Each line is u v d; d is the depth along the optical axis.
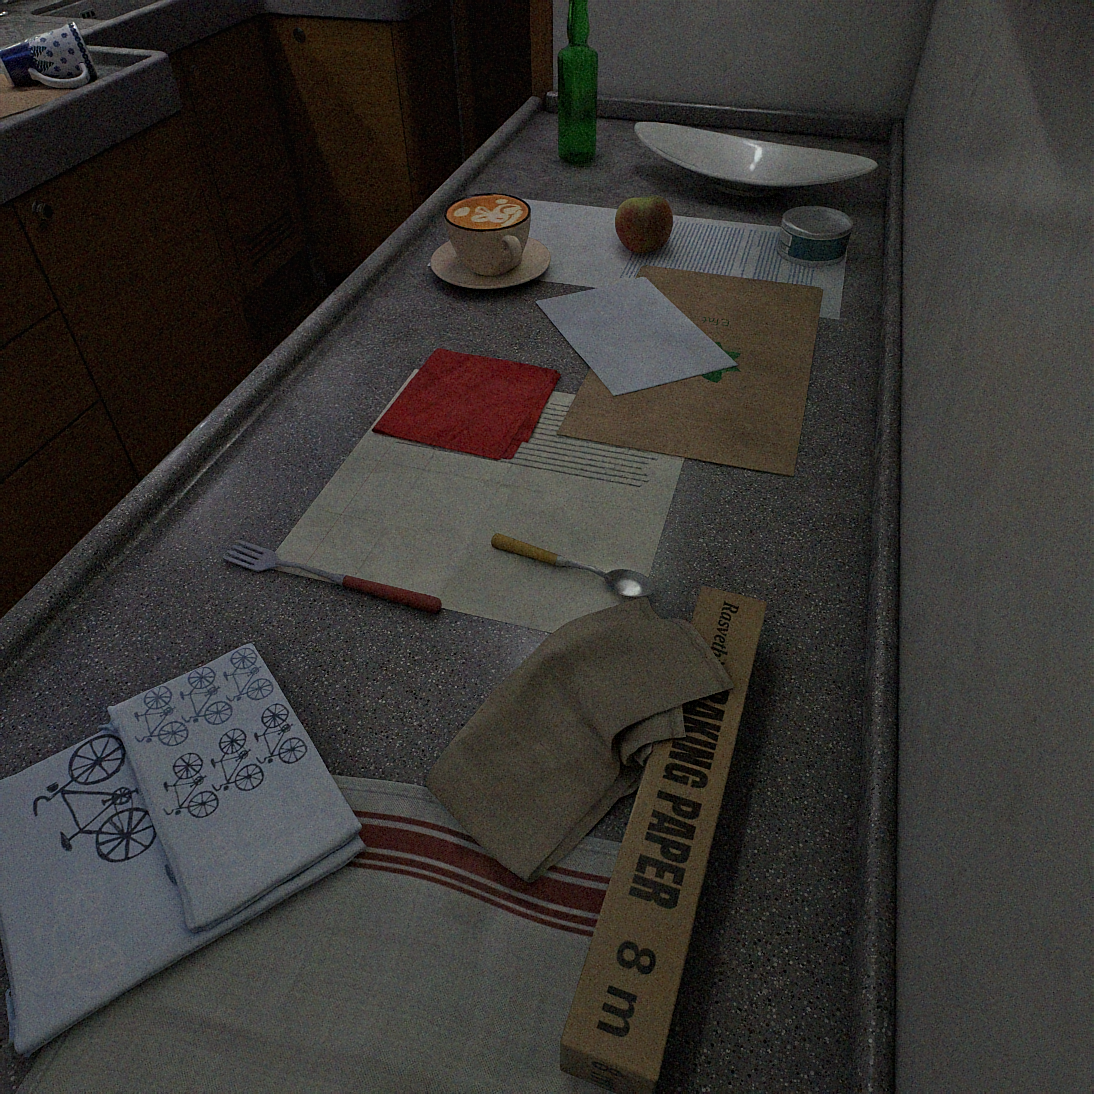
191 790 0.522
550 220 1.159
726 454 0.777
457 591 0.659
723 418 0.818
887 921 0.440
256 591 0.663
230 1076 0.422
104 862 0.495
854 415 0.821
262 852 0.488
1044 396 0.377
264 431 0.816
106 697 0.592
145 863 0.495
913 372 0.747
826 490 0.740
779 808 0.523
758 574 0.668
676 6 1.333
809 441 0.792
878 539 0.654
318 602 0.654
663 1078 0.419
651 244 1.051
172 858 0.488
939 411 0.600
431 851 0.505
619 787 0.527
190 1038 0.435
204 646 0.624
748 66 1.359
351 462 0.779
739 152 1.253
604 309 0.975
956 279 0.637
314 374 0.888
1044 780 0.293
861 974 0.427
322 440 0.804
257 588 0.665
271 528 0.716
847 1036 0.431
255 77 2.413
